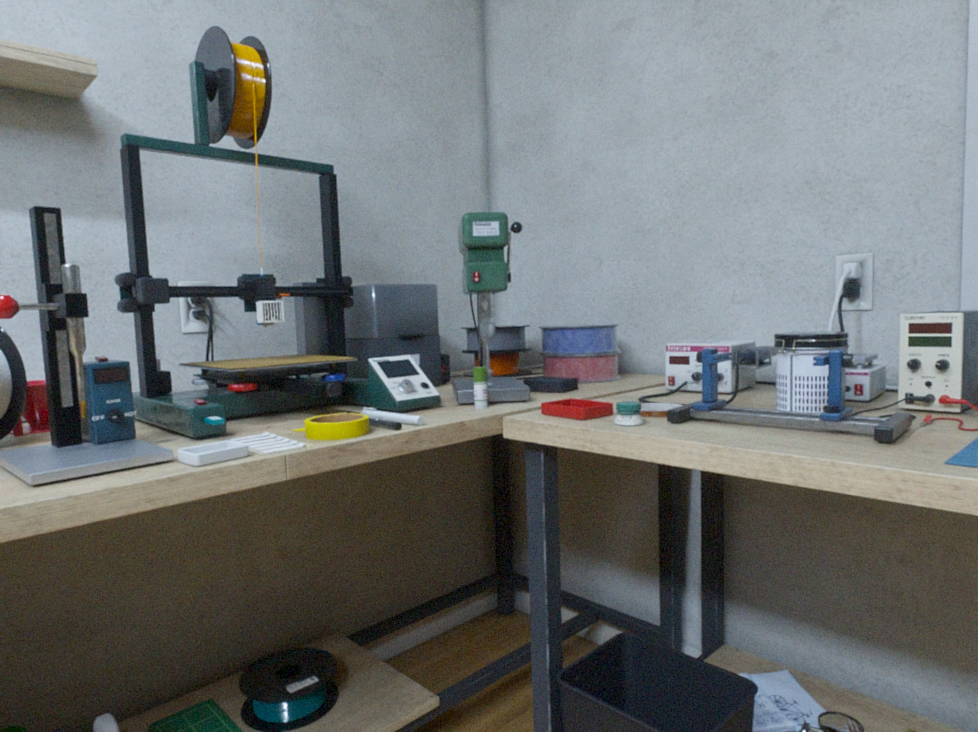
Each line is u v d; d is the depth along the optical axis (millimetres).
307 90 1591
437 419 1061
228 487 781
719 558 1503
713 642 1516
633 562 1758
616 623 1738
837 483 696
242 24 1473
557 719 1102
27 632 1233
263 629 1566
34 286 1219
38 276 826
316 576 1661
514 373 1773
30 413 1074
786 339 994
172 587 1414
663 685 1157
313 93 1602
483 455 2063
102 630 1322
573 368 1520
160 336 1377
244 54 1123
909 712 1257
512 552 2103
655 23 1573
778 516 1458
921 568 1262
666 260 1607
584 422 984
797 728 1209
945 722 1255
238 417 1160
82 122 1263
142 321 1070
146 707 1387
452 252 1939
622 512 1771
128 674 1359
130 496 706
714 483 1479
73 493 669
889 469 658
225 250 1466
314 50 1600
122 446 835
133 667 1366
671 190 1581
